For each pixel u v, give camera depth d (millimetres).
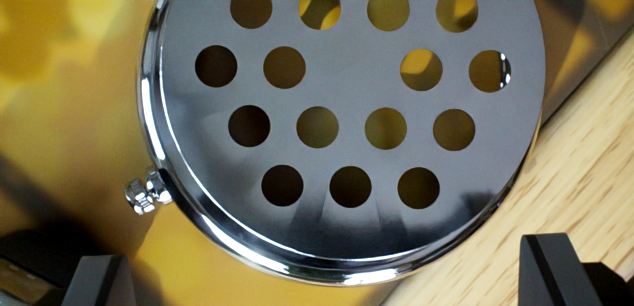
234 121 299
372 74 179
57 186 300
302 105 180
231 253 279
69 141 299
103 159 300
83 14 298
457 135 299
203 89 180
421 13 179
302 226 180
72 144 299
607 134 298
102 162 300
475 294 300
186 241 301
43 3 297
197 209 276
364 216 180
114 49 298
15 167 300
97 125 299
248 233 276
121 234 301
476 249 300
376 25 298
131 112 299
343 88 179
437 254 277
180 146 180
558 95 299
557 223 299
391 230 180
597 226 299
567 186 299
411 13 179
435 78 298
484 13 179
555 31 298
